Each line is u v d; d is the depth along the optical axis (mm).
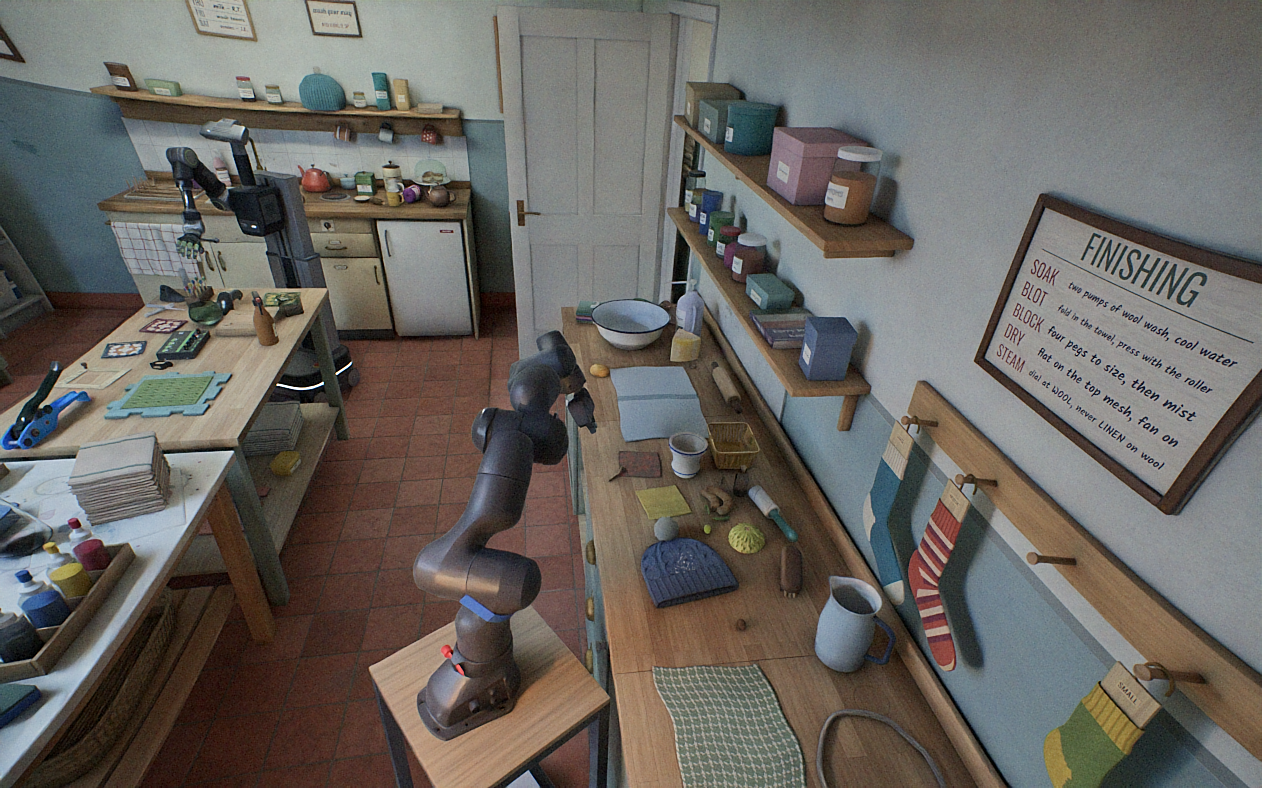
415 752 1382
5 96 4204
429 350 4588
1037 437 1115
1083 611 1048
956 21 1286
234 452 2192
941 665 1295
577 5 4264
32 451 2145
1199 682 872
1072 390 1033
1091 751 971
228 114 4307
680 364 2661
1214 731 894
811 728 1364
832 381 1637
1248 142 826
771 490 2001
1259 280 794
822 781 1267
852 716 1392
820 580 1703
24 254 4635
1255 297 805
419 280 4451
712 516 1888
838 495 1828
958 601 1342
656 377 2554
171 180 4464
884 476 1453
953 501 1230
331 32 4158
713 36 2765
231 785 2128
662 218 4109
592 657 2239
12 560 1785
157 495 1921
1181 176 884
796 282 2045
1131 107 947
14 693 1452
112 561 1713
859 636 1410
